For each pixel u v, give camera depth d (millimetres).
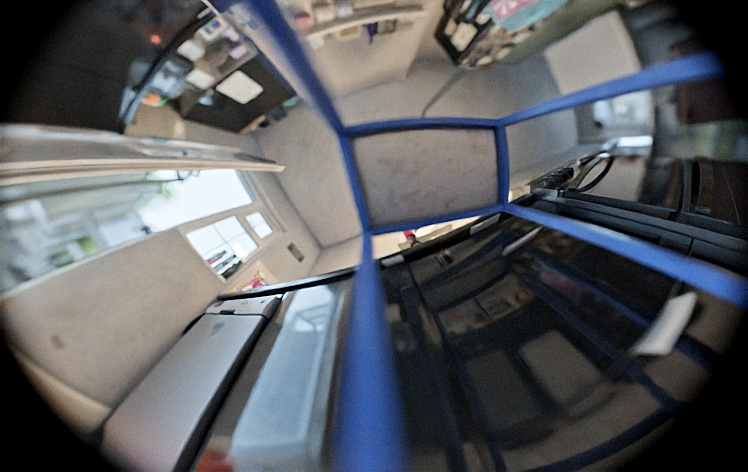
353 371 58
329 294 374
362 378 53
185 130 593
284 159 1793
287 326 275
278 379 125
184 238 511
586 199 182
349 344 196
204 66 331
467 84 1386
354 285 382
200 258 564
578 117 1265
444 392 74
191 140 658
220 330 254
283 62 51
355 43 637
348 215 2132
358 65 948
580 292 87
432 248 408
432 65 1286
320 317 289
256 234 1237
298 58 52
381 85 1448
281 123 1591
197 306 402
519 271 196
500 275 216
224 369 119
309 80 79
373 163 304
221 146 992
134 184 551
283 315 323
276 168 1248
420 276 328
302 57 52
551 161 1574
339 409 75
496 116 1568
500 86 1335
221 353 164
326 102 123
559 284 122
